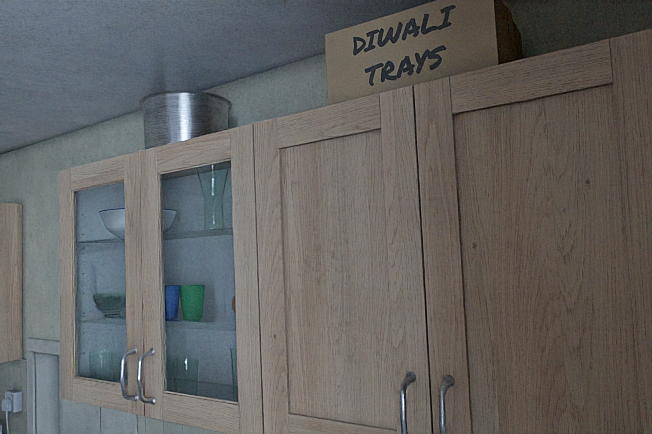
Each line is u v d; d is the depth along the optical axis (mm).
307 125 1091
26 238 2360
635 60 760
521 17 1166
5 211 2325
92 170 1526
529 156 847
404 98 968
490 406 867
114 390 1429
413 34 988
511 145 864
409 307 947
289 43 1391
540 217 834
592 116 797
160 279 1343
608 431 769
